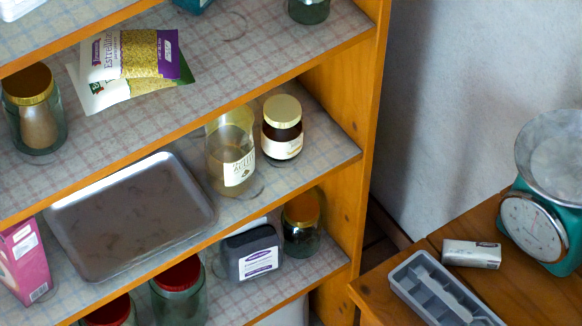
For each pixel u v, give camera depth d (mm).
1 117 1871
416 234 3041
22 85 1739
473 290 2080
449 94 2574
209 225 2147
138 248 2138
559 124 2028
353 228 2484
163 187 2213
